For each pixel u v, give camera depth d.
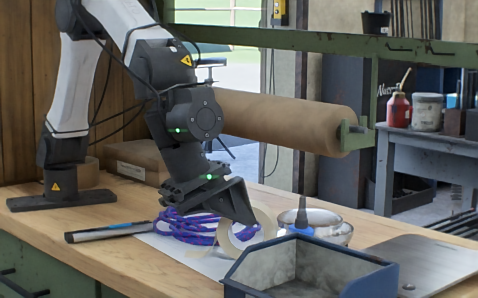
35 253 1.280
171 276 1.043
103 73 1.660
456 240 1.199
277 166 4.859
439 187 5.113
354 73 4.447
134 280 1.036
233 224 1.258
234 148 6.335
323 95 4.650
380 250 1.100
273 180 4.904
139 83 1.023
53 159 1.324
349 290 0.834
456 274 1.001
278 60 4.726
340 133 1.296
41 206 1.345
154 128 1.027
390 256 1.075
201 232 1.232
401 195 4.645
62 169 1.360
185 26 1.626
